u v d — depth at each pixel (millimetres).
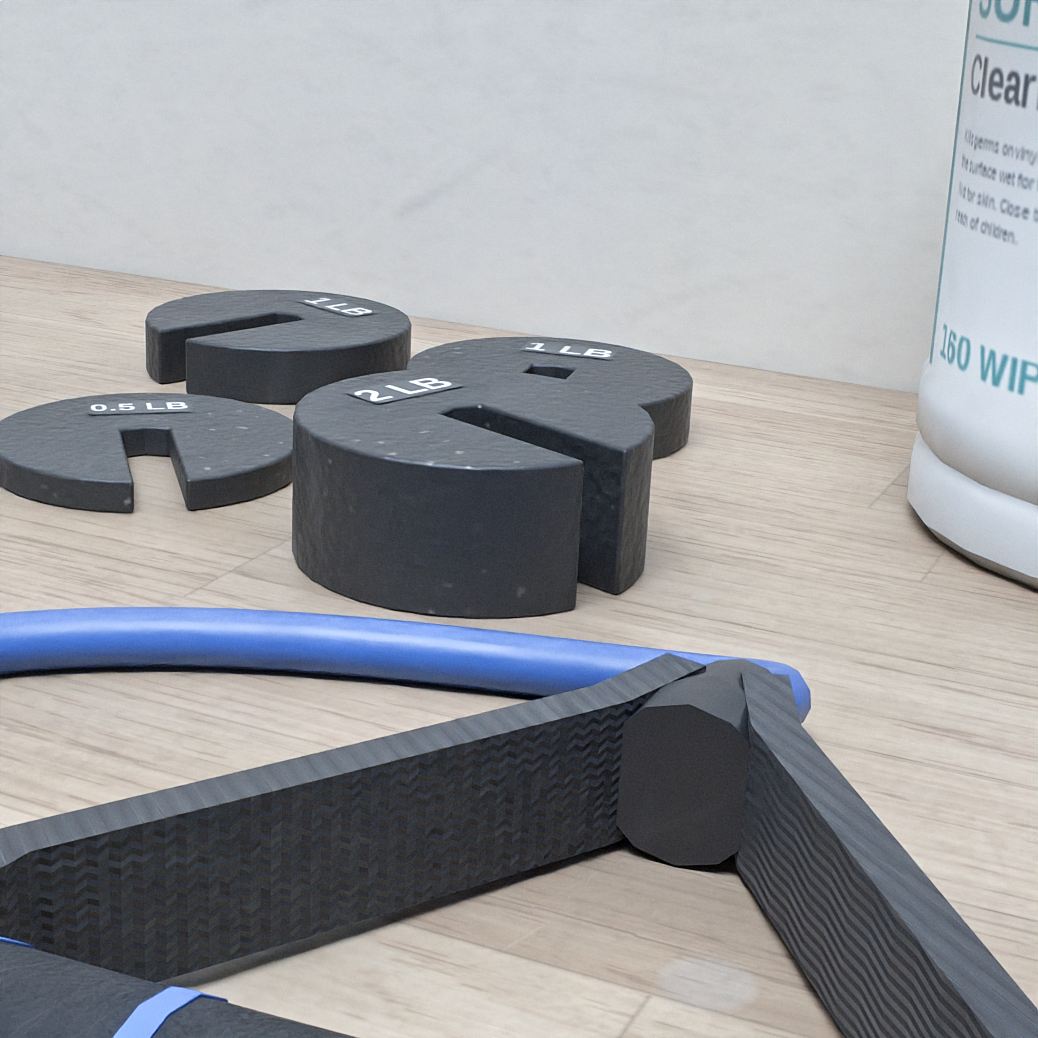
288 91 593
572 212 565
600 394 397
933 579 388
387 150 584
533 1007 234
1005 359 380
